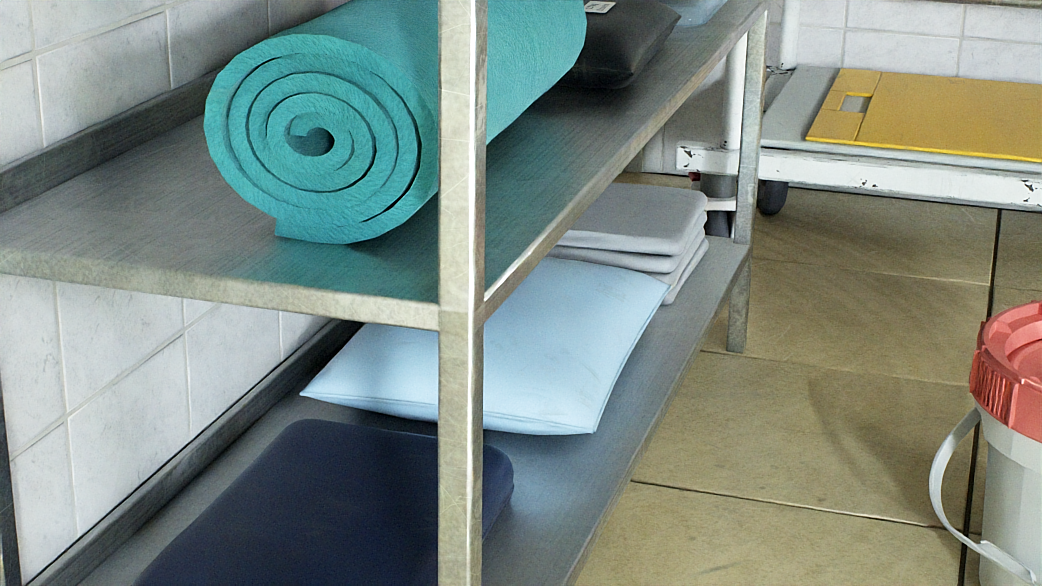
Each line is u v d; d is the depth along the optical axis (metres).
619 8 1.704
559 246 2.022
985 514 1.679
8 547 1.228
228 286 1.083
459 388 1.059
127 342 1.425
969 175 2.278
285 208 1.146
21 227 1.168
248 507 1.400
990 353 1.592
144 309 1.447
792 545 1.783
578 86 1.601
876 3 2.899
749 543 1.785
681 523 1.824
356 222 1.137
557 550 1.438
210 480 1.549
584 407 1.588
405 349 1.650
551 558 1.425
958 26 2.872
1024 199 2.267
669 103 1.566
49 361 1.308
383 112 1.103
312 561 1.315
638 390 1.766
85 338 1.357
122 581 1.374
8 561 1.231
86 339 1.358
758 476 1.937
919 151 2.332
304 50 1.103
